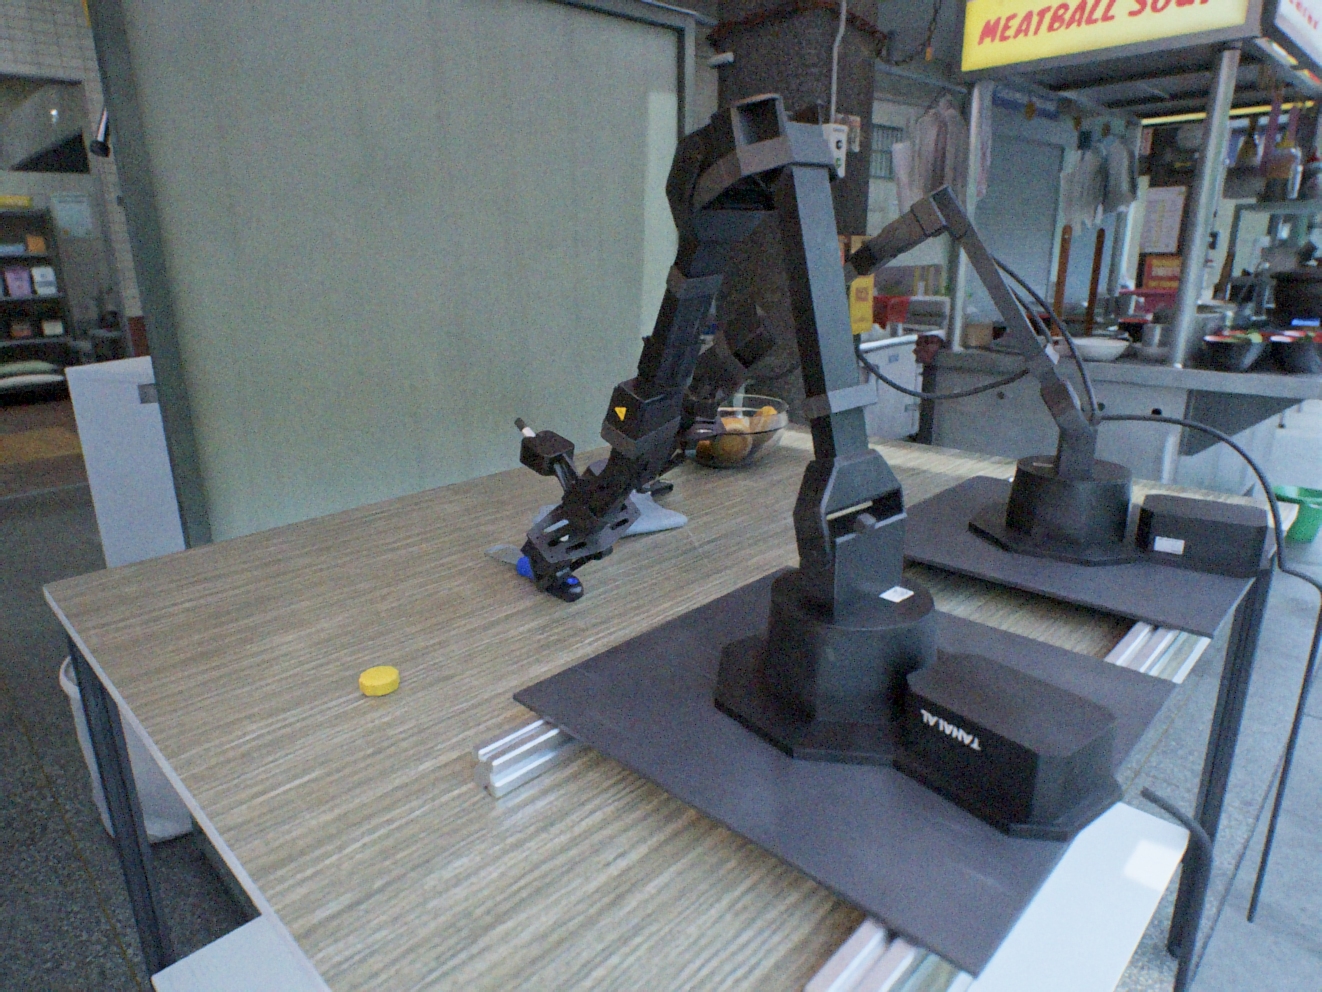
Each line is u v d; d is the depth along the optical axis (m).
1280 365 2.140
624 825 0.558
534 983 0.438
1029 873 0.457
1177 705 2.154
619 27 1.615
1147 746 1.984
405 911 0.488
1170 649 0.753
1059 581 0.846
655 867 0.519
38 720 2.207
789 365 2.357
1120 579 0.847
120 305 4.505
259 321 1.241
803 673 0.598
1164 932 1.452
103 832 1.767
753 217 0.666
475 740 0.659
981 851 0.474
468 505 1.270
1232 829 1.699
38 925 1.521
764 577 0.876
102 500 2.170
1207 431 0.856
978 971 0.397
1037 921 1.196
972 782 0.517
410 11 1.313
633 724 0.611
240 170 1.181
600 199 1.665
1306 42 2.260
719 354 1.087
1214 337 2.237
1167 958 1.399
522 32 1.465
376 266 1.356
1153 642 0.726
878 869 0.463
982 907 0.434
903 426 4.764
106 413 2.074
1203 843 0.480
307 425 1.325
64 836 1.757
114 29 1.028
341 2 1.235
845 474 0.587
